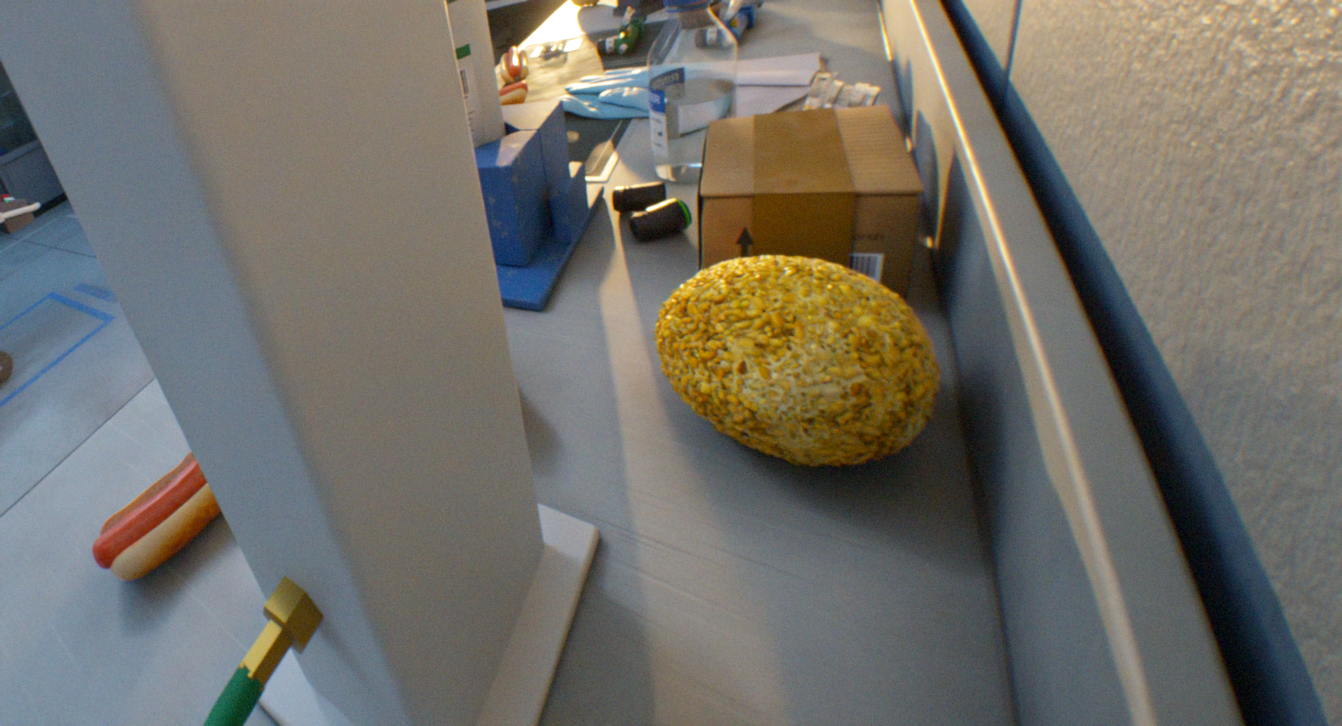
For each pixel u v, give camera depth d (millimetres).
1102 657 129
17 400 2459
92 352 2612
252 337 128
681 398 300
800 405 237
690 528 264
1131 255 192
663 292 408
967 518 224
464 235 194
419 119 169
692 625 231
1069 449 160
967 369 265
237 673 180
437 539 189
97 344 2666
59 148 153
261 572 219
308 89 132
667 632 232
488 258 209
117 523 348
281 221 128
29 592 370
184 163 112
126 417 509
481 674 223
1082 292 227
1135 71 195
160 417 491
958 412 262
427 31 171
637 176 560
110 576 360
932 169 369
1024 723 166
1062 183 252
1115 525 140
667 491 283
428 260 177
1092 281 219
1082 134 235
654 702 214
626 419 328
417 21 166
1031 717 162
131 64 108
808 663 206
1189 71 164
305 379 136
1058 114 260
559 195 469
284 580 198
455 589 202
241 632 298
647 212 463
